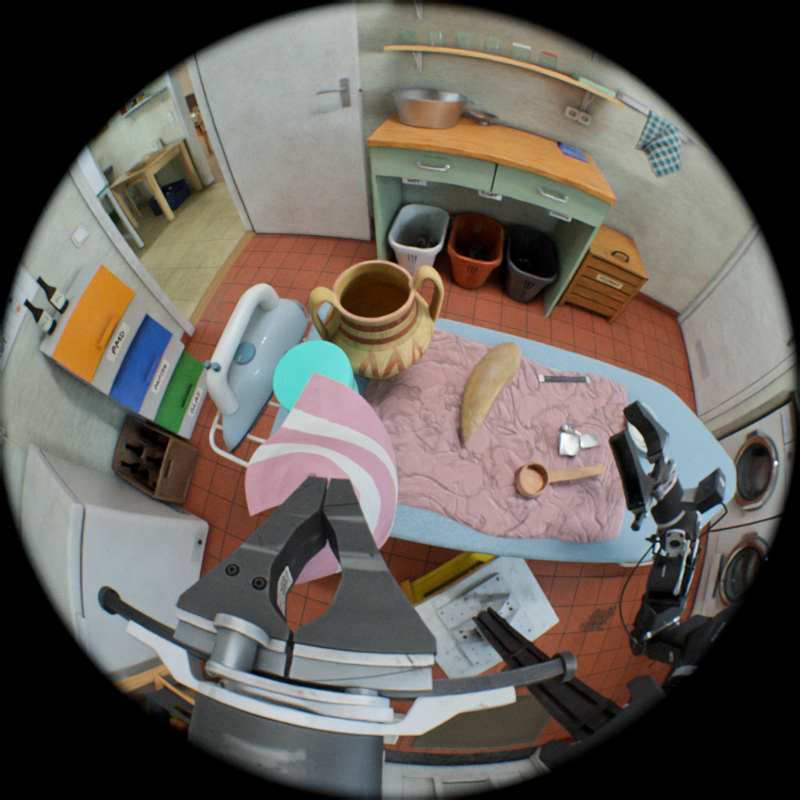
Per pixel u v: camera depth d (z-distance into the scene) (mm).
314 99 906
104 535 550
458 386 506
